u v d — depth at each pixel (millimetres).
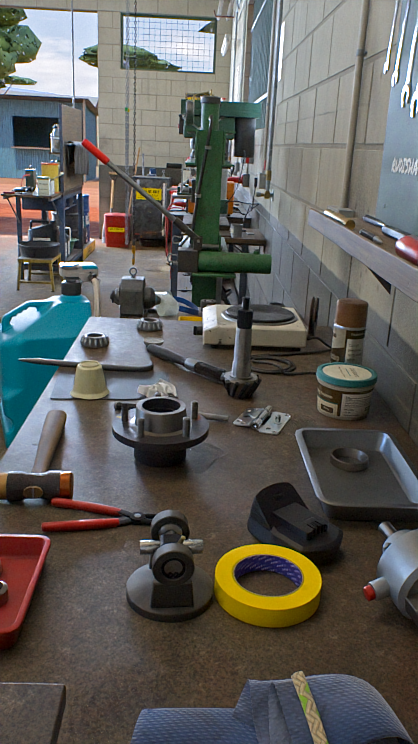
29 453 1076
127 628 700
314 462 1084
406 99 1073
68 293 3117
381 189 1332
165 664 655
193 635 695
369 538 886
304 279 2429
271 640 694
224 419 1229
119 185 9531
